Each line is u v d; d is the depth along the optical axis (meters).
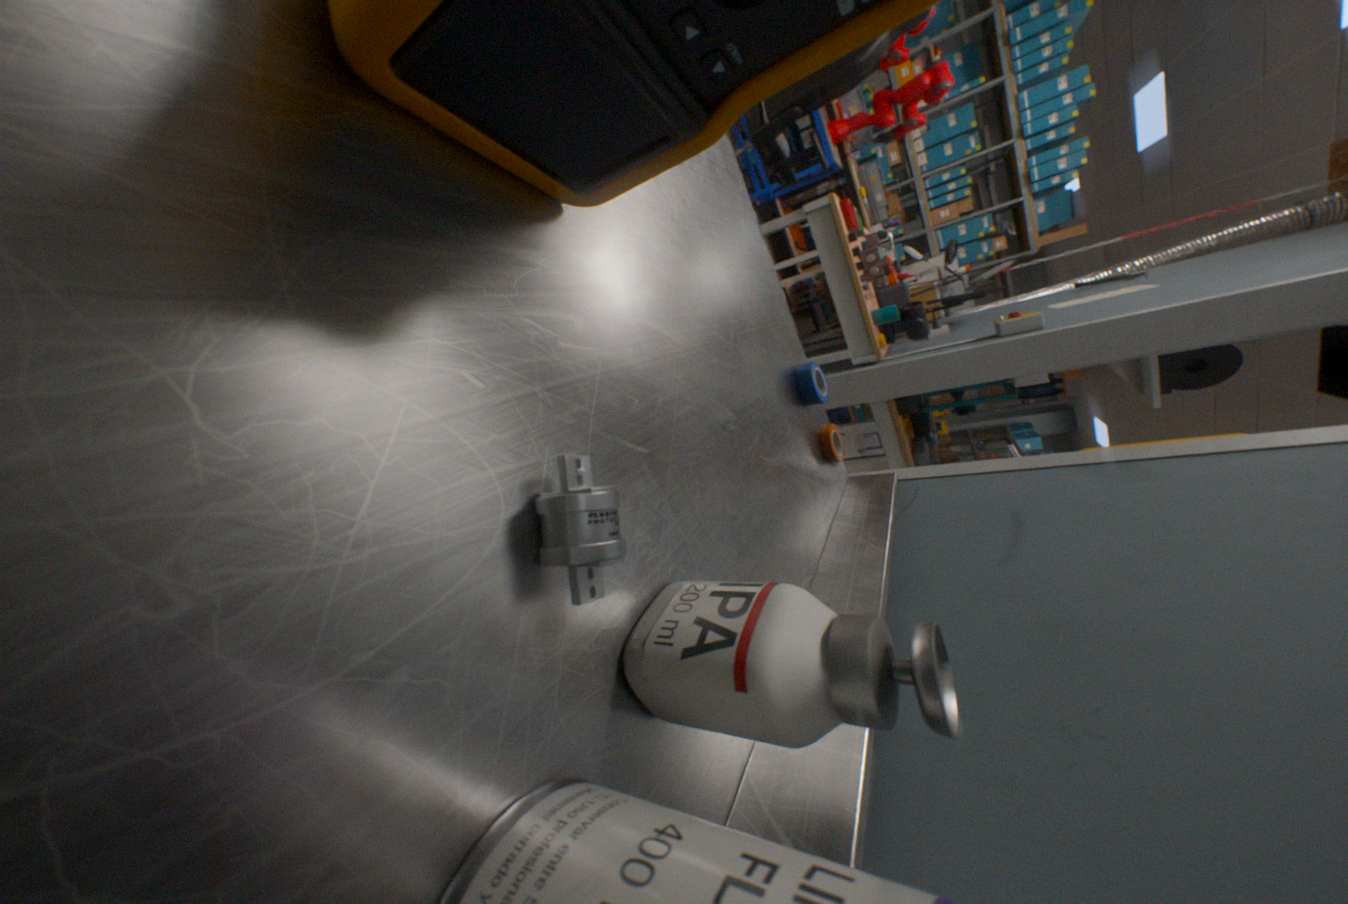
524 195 0.191
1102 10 4.151
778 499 0.368
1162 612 0.282
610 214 0.245
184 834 0.081
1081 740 0.222
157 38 0.101
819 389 0.519
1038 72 3.190
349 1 0.117
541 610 0.154
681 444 0.257
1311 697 0.213
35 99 0.084
